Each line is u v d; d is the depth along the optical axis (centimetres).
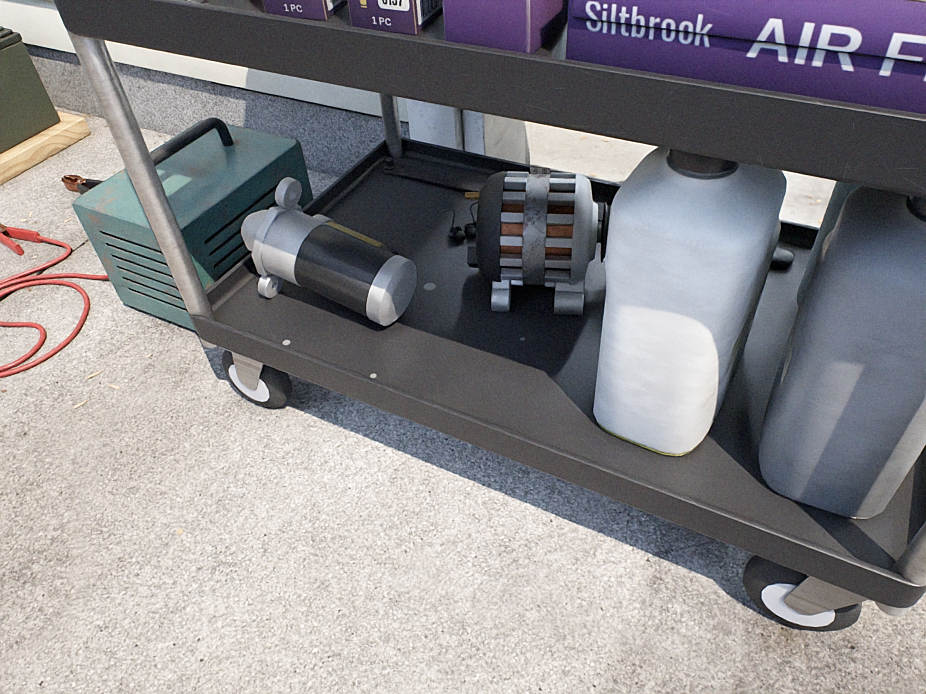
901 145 34.2
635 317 56.2
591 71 39.2
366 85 47.2
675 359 56.8
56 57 150.7
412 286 79.3
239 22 48.9
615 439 66.9
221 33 50.4
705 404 60.6
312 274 77.1
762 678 65.1
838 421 53.1
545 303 81.4
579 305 78.3
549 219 74.1
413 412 70.6
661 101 38.4
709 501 61.6
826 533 58.8
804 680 64.8
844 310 47.3
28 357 101.4
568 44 44.3
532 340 77.2
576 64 39.4
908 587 53.4
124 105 63.4
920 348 46.3
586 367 73.8
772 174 52.4
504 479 82.4
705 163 47.8
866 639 67.2
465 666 67.4
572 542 76.1
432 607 71.7
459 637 69.4
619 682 65.6
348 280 75.5
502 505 79.9
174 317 102.7
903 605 55.1
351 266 75.5
